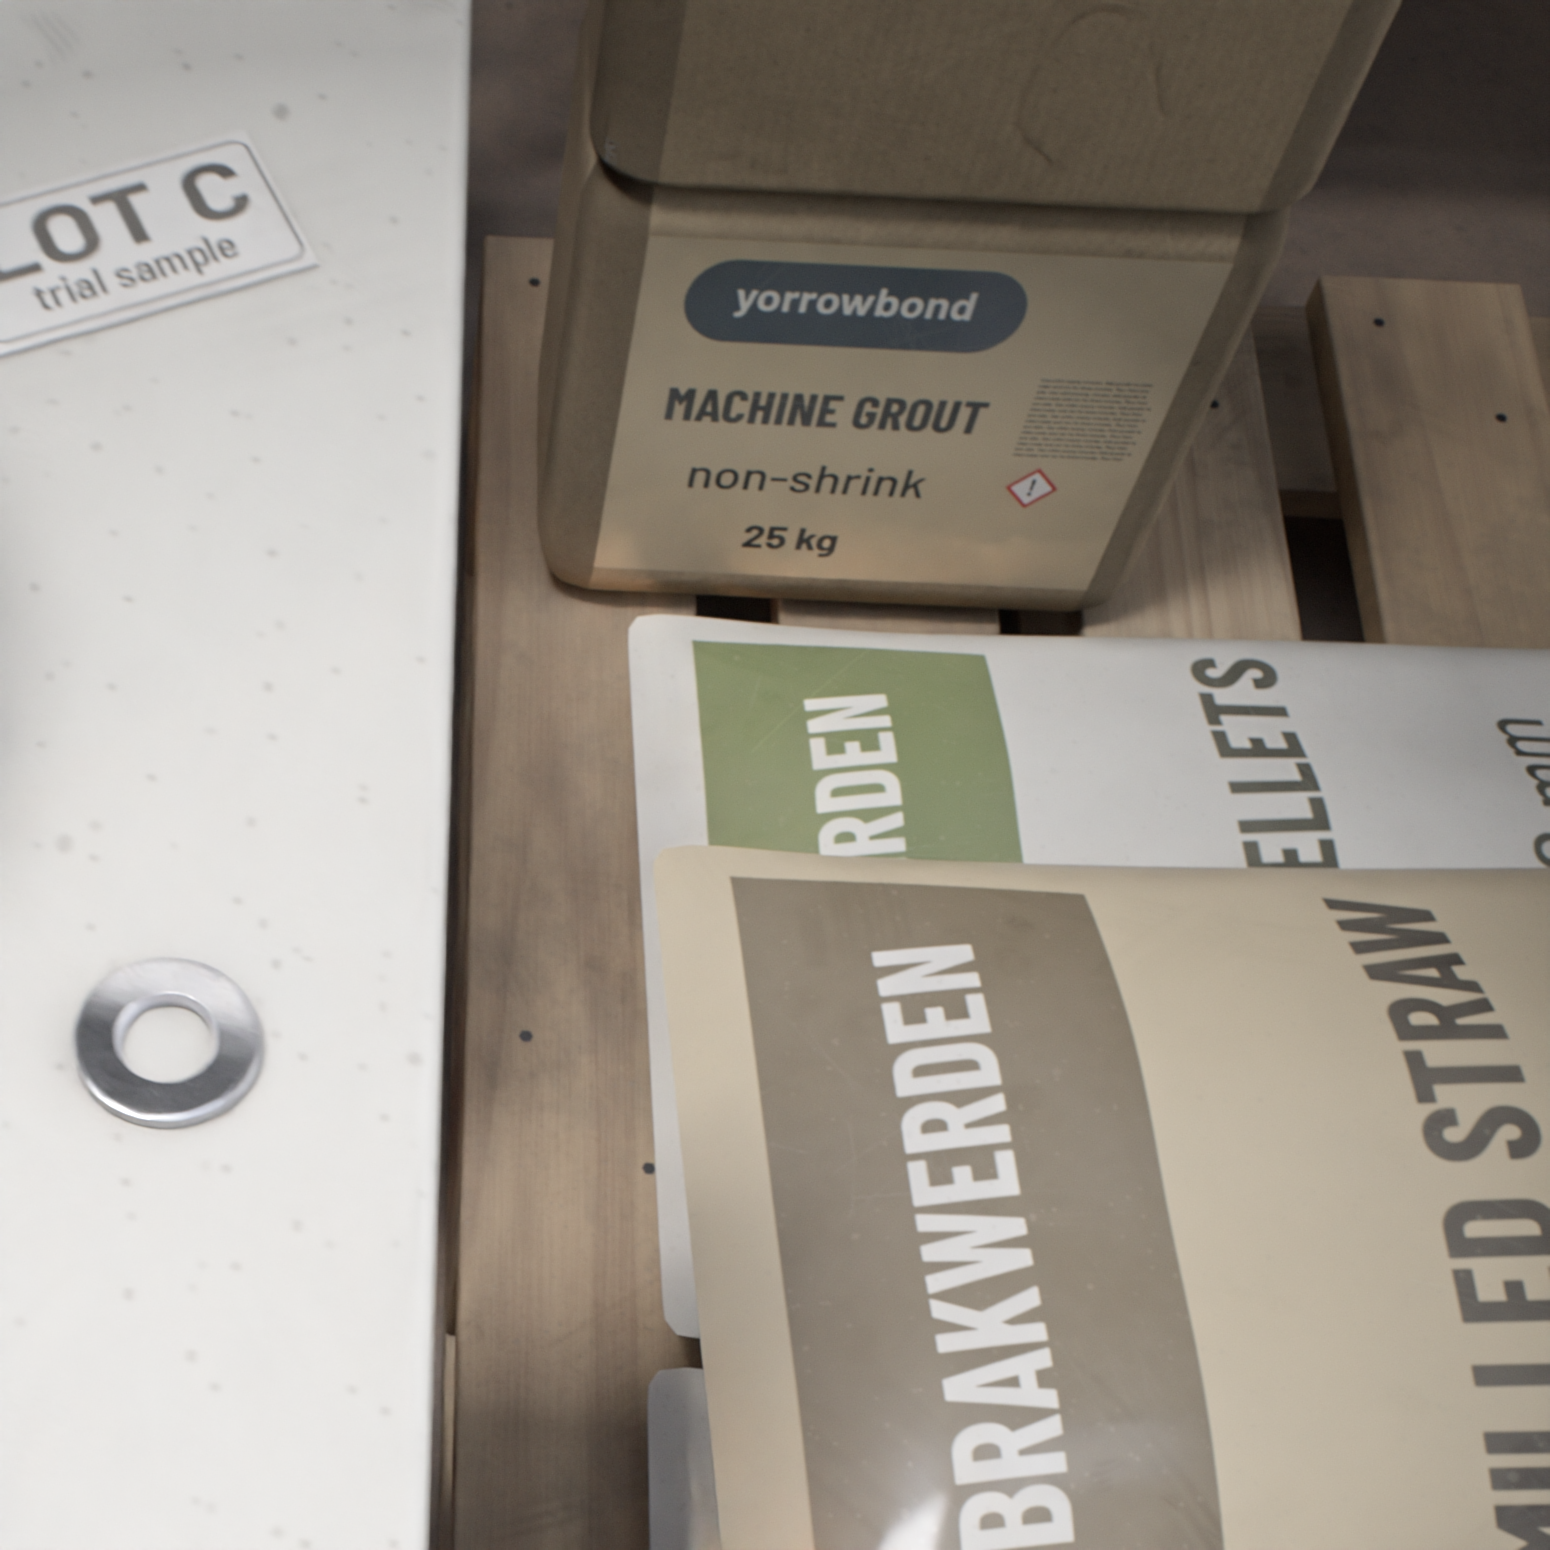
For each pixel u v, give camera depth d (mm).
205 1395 301
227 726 345
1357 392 1269
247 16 409
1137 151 932
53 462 366
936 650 1078
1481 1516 773
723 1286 846
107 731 344
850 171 946
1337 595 1396
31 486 364
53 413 370
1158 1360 791
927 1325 811
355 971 328
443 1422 1141
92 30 407
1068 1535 776
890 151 937
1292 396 1297
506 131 1547
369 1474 297
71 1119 317
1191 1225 812
